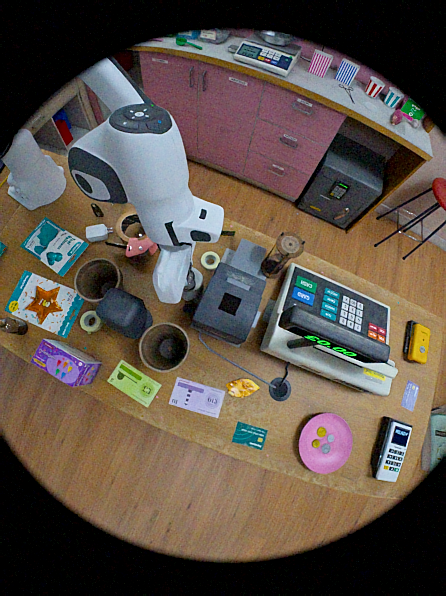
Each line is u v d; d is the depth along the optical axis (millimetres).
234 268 592
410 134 1088
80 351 578
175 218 325
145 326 612
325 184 1583
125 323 464
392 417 639
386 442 587
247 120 1360
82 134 1745
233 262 649
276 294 699
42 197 660
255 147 1523
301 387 633
